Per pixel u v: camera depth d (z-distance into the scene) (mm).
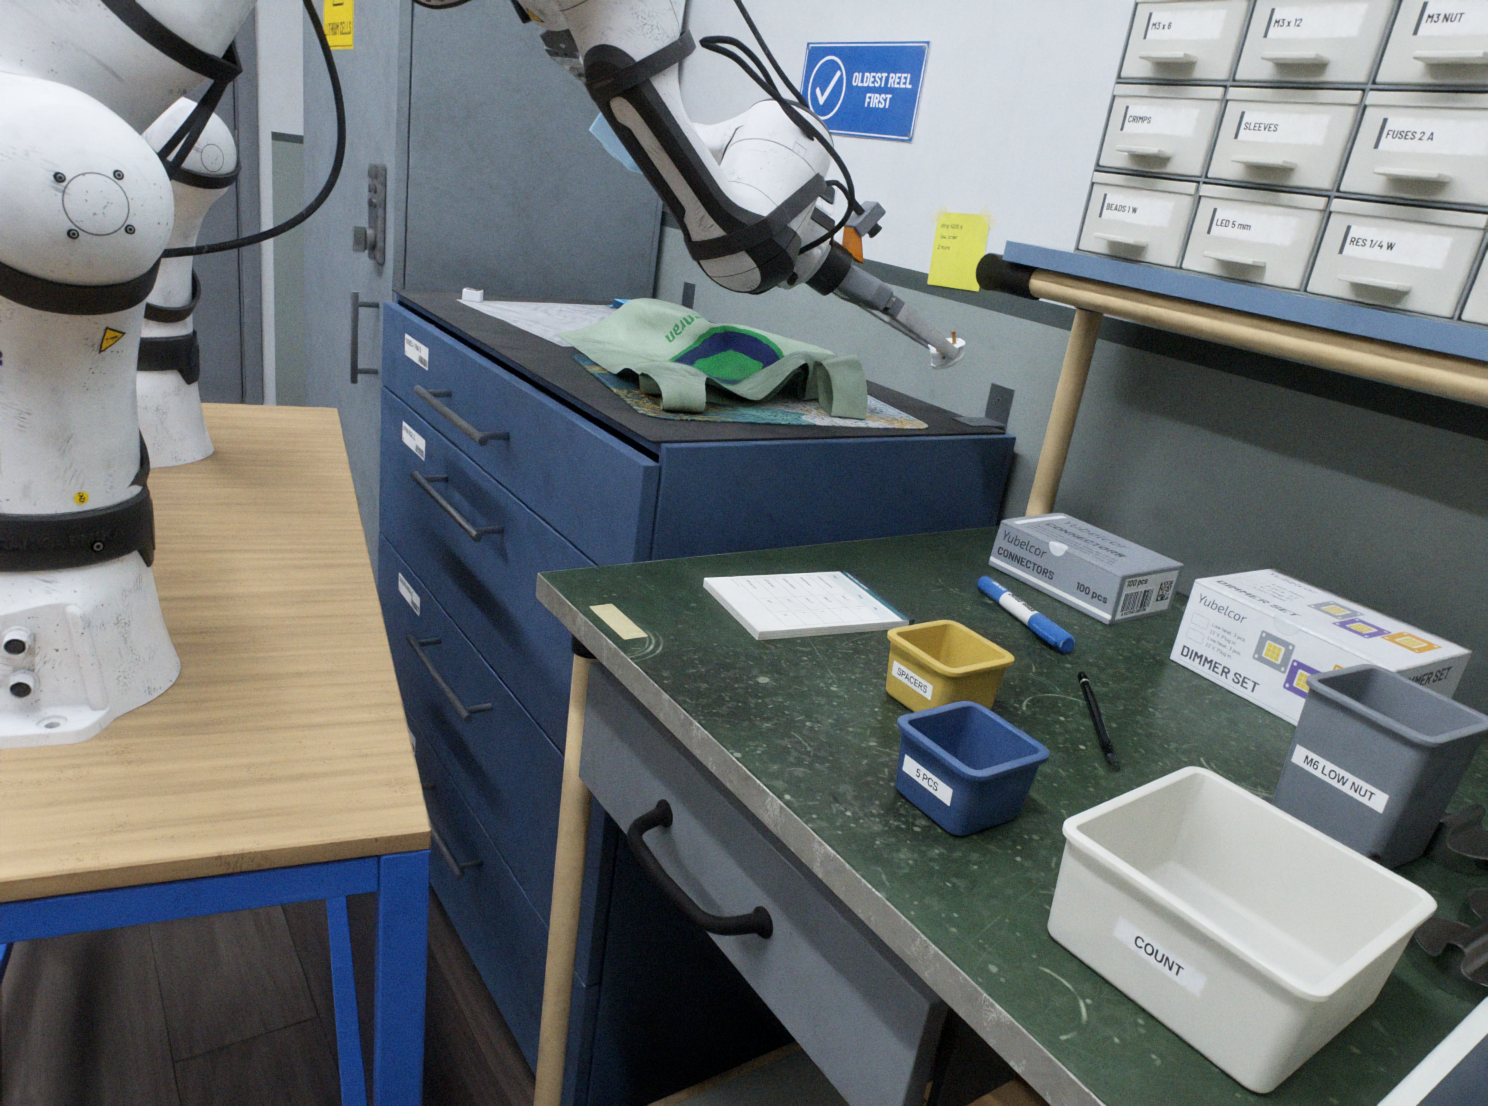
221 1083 1333
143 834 581
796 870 630
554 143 1673
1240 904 556
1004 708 751
